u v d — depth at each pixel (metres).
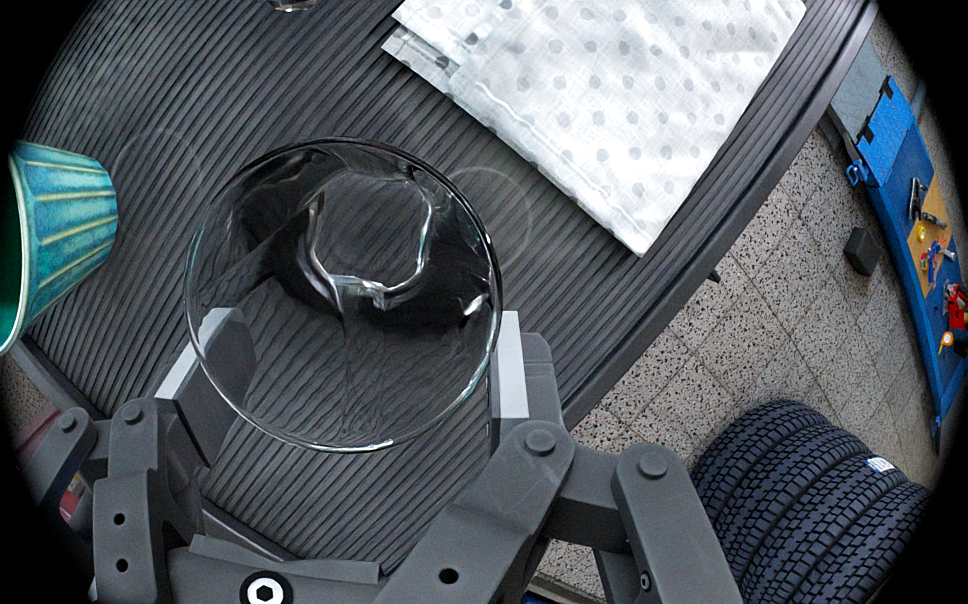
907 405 1.806
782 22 0.224
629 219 0.241
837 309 1.514
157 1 0.177
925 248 1.386
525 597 1.611
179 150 0.202
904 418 1.830
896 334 1.637
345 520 0.267
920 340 1.676
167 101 0.194
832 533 0.933
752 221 1.356
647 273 0.257
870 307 1.554
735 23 0.222
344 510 0.265
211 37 0.191
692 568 0.058
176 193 0.207
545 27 0.210
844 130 1.248
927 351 1.624
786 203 1.362
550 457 0.078
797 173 1.343
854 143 1.248
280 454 0.250
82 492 0.662
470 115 0.222
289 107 0.208
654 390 1.444
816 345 1.533
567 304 0.255
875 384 1.681
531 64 0.214
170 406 0.087
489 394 0.103
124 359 0.222
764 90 0.240
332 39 0.203
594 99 0.223
